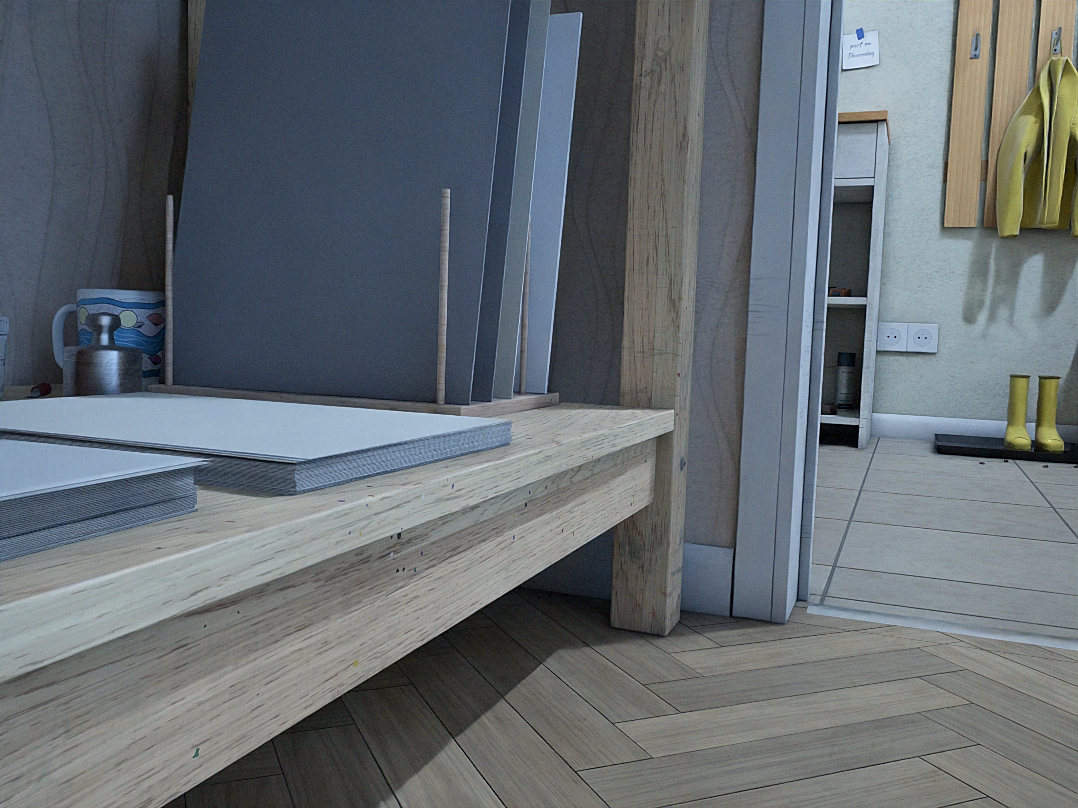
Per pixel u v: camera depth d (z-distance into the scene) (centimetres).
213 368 80.0
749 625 95.2
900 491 182.6
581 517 70.0
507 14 73.3
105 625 26.3
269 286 78.8
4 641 23.4
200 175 82.6
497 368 79.2
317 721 69.0
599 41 100.6
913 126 274.7
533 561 61.3
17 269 92.2
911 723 72.3
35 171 93.4
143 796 30.3
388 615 44.2
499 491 51.4
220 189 81.7
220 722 33.6
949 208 270.9
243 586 31.8
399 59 76.4
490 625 92.4
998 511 164.7
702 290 98.2
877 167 245.2
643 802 58.8
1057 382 251.1
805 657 86.4
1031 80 262.9
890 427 280.8
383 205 75.6
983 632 94.7
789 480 94.9
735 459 98.0
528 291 84.9
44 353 95.6
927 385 277.6
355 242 76.2
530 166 80.1
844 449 247.9
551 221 87.1
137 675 29.7
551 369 104.9
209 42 83.8
